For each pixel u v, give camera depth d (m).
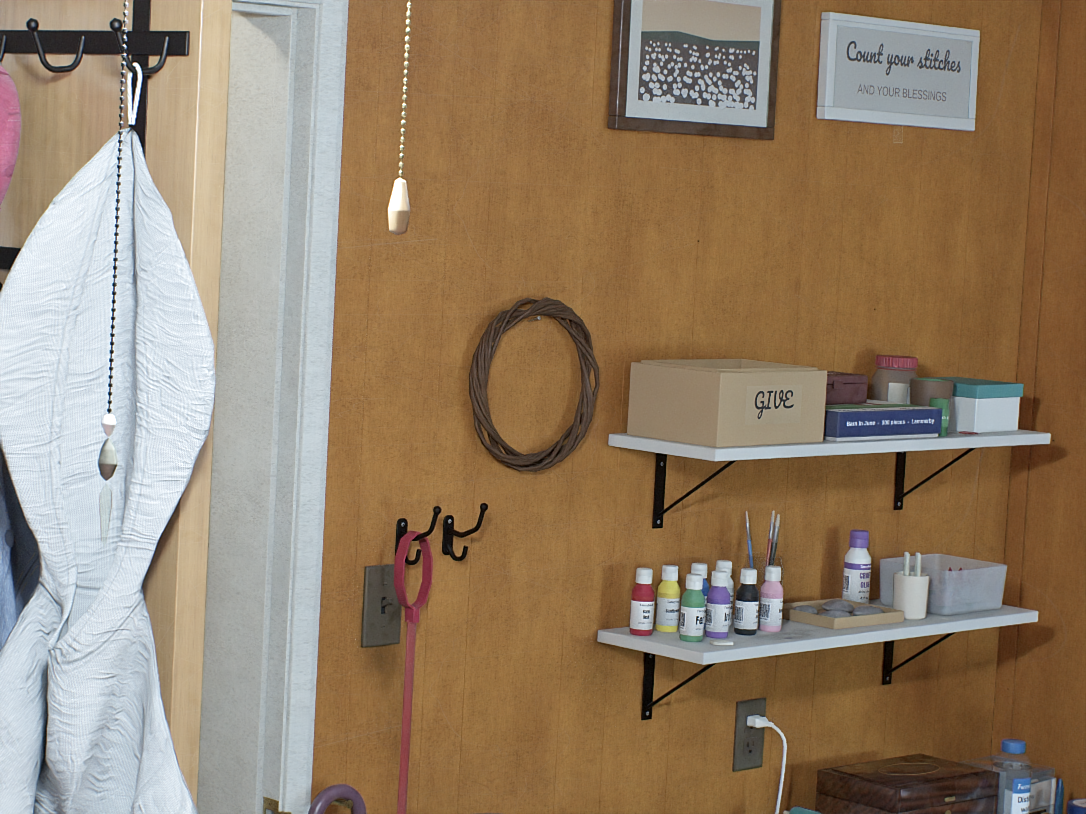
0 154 2.628
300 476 3.793
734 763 4.501
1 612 2.666
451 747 4.054
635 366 4.201
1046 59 4.887
